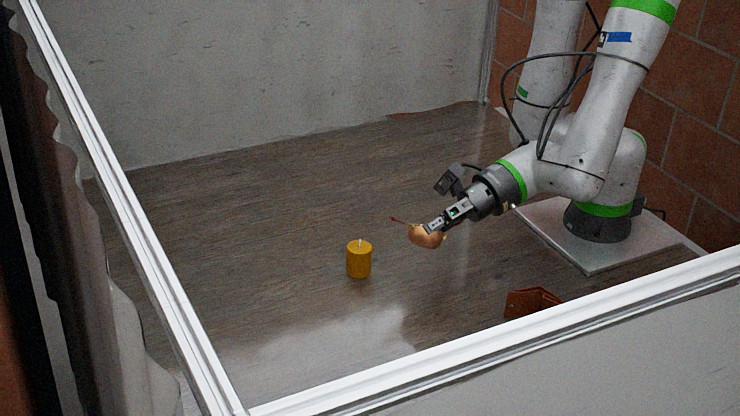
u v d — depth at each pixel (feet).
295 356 4.994
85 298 2.740
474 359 1.729
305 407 1.584
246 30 6.631
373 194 6.605
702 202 8.000
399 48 7.495
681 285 1.972
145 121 6.624
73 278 3.328
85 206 2.188
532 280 5.741
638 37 5.116
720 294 1.957
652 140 8.428
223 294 5.460
